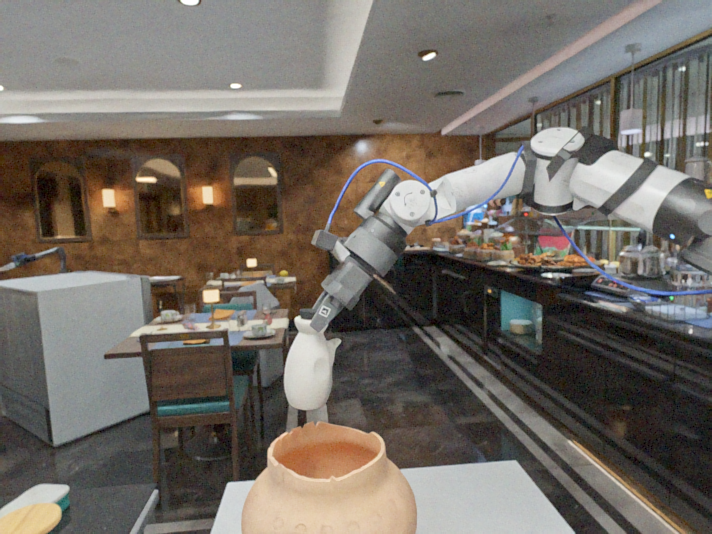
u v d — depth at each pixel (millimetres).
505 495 1046
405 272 5525
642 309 2252
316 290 5863
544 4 2278
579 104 4156
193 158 5545
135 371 3281
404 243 763
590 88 3682
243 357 3066
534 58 3085
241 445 2799
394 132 5667
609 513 2087
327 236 711
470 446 2728
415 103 4220
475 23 2477
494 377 3846
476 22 2465
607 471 2419
